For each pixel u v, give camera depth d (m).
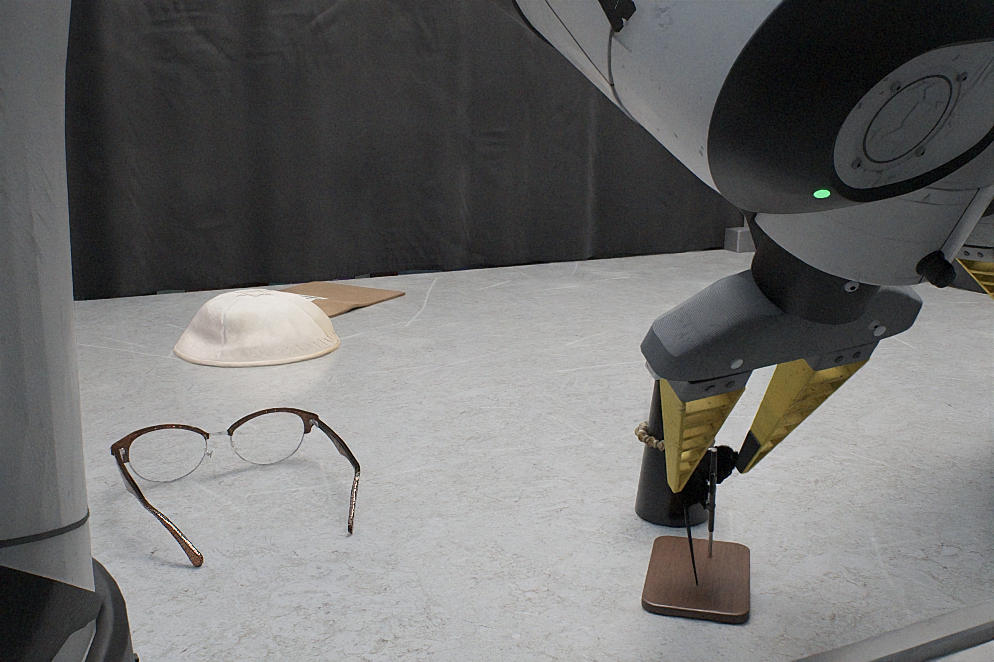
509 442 0.751
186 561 0.560
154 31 1.230
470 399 0.853
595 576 0.546
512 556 0.569
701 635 0.488
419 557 0.567
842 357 0.465
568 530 0.602
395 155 1.405
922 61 0.248
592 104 1.511
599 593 0.528
